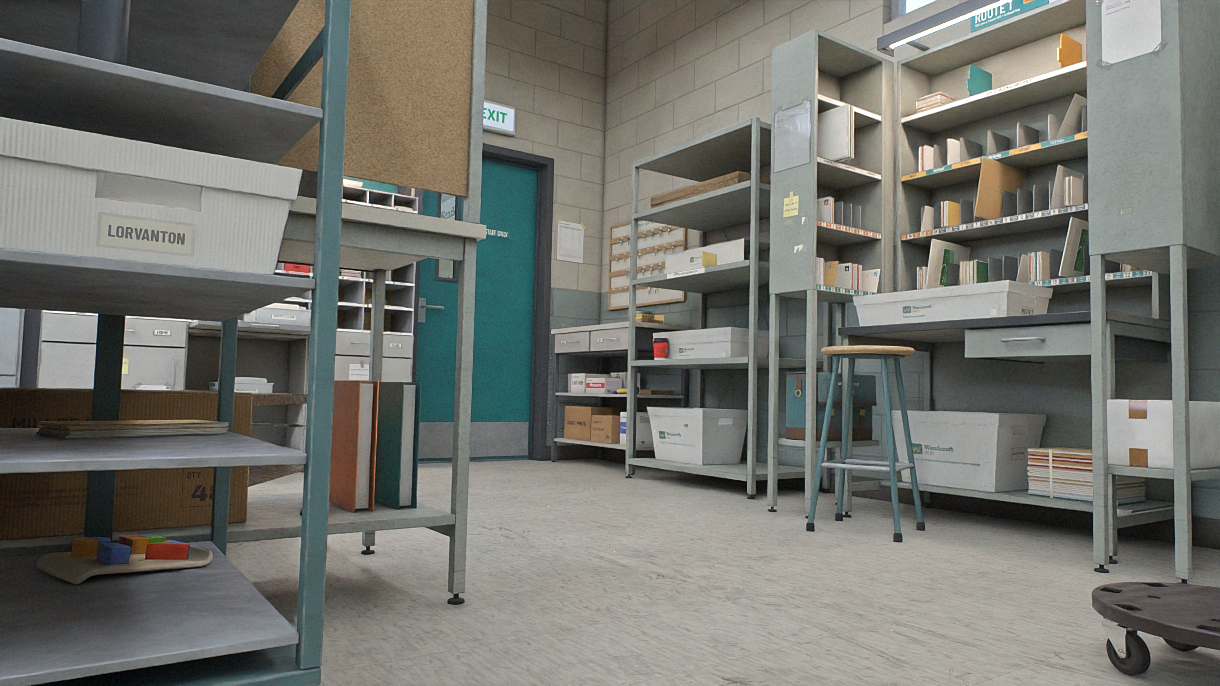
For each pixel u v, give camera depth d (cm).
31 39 121.4
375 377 226.5
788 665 139.1
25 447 91.2
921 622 168.0
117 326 135.4
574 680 129.5
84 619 93.7
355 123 163.9
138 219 83.0
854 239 342.2
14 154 76.3
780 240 328.5
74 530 141.1
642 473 469.2
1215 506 264.1
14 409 136.5
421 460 502.5
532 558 223.3
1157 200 215.4
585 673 132.8
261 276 89.3
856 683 131.1
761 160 432.3
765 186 379.0
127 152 81.6
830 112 324.9
